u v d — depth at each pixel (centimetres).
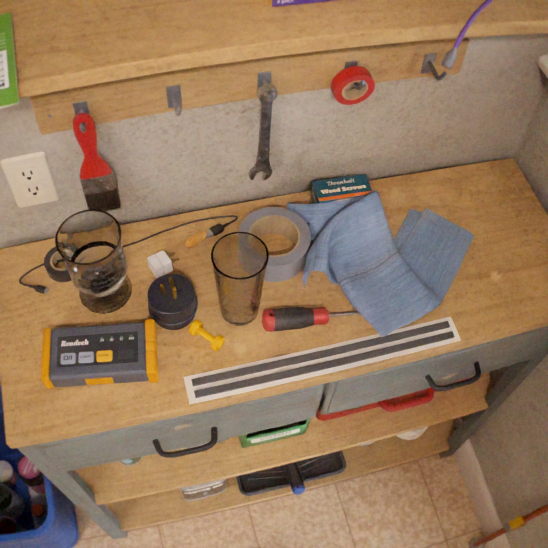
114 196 101.0
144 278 104.1
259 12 63.7
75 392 92.9
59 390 92.8
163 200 110.7
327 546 166.2
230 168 108.5
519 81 108.0
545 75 108.2
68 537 152.2
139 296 102.3
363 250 106.5
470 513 172.2
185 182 108.4
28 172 95.2
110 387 93.7
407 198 116.0
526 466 143.3
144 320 100.0
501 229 113.4
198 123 97.8
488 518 164.7
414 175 119.1
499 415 153.4
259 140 99.4
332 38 62.5
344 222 104.4
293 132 105.1
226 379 95.3
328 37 62.2
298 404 103.5
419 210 114.6
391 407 135.4
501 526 159.7
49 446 92.4
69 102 85.1
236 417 101.2
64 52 59.2
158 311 95.0
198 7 63.8
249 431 108.7
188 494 154.8
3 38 59.1
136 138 96.9
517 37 98.6
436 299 102.5
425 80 102.4
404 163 119.8
